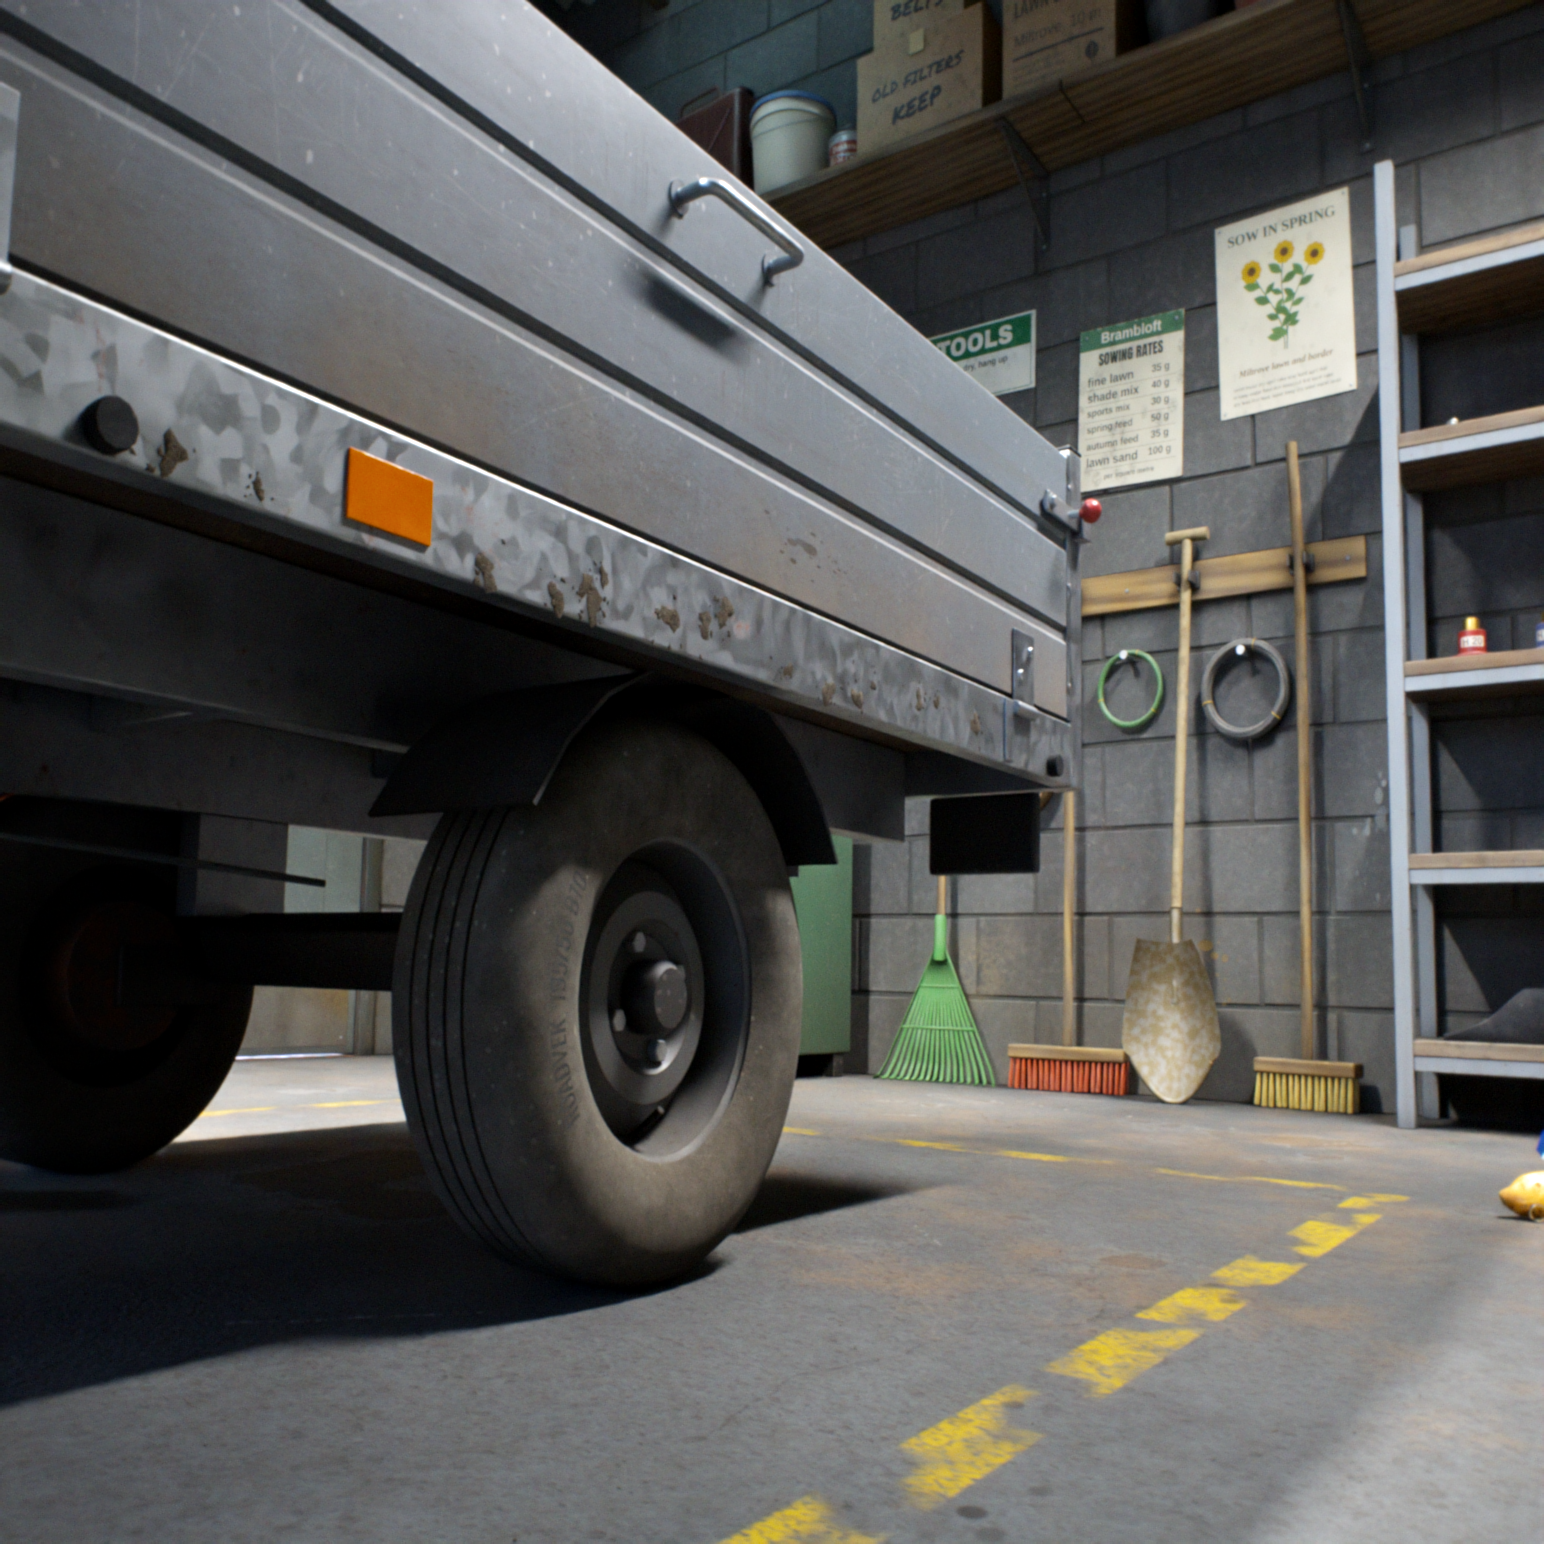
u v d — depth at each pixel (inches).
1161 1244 59.11
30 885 67.35
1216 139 144.14
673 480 45.08
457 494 37.14
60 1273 48.07
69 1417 33.06
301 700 44.69
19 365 27.49
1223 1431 34.38
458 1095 43.09
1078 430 150.34
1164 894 140.11
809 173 164.01
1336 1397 37.52
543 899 43.13
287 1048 159.00
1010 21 145.91
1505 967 121.29
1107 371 148.69
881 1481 30.31
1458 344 128.14
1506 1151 98.18
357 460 34.28
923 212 163.62
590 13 203.15
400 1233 56.93
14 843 67.01
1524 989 111.04
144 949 70.76
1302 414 136.11
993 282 158.39
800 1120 106.16
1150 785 141.97
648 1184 46.81
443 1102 43.58
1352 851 129.75
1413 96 132.52
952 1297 48.14
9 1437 31.57
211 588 42.13
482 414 38.03
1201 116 144.16
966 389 63.78
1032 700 68.35
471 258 37.91
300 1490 28.88
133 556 40.06
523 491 39.25
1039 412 153.40
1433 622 127.48
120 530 39.76
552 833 43.86
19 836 51.38
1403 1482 31.14
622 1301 46.23
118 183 29.39
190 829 72.57
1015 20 145.54
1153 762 142.00
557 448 40.50
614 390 43.01
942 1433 33.58
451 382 37.12
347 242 34.58
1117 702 144.91
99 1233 55.23
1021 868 73.95
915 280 164.88
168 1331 40.95
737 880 52.31
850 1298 47.56
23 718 64.84
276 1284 47.31
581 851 44.43
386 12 35.73
